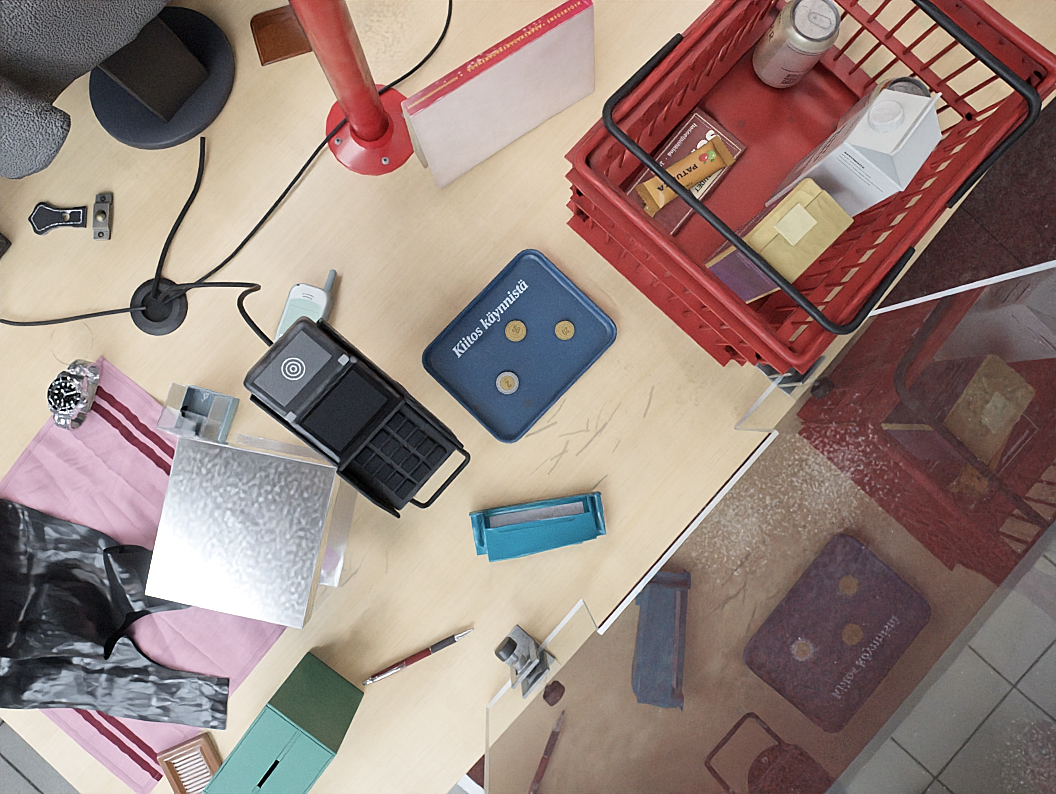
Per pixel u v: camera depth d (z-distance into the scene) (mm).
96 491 808
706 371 815
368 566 804
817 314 617
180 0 841
